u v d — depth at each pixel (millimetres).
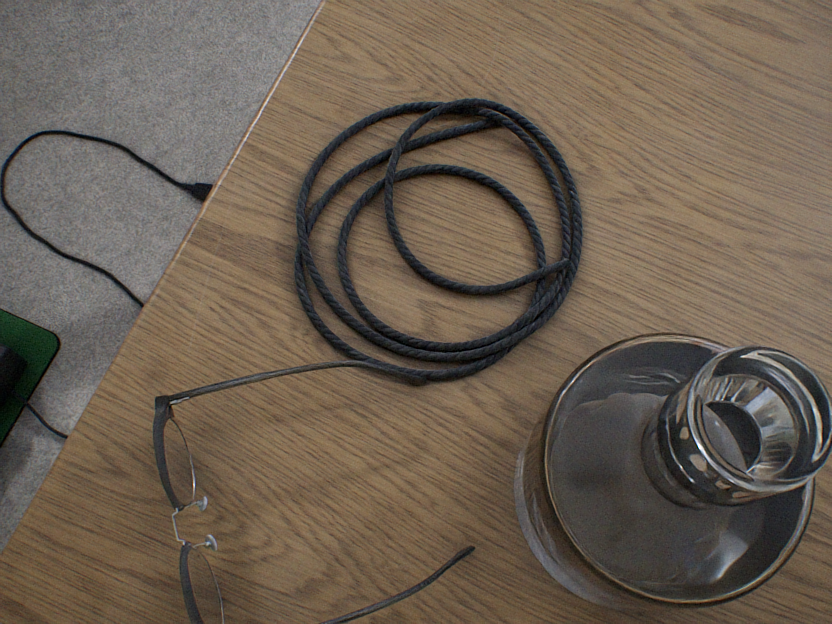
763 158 620
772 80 638
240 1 1513
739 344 580
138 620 516
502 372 568
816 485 555
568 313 581
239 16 1505
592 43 641
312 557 531
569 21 645
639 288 588
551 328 578
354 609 523
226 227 589
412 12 642
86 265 1367
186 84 1464
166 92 1458
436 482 546
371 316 570
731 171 616
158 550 528
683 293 588
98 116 1440
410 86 625
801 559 542
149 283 1363
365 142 611
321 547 532
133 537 530
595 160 614
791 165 619
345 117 616
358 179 603
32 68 1461
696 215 605
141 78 1463
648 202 606
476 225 596
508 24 643
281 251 586
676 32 647
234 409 554
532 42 639
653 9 651
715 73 638
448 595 527
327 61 628
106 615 517
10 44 1472
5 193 1396
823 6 658
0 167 1408
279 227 590
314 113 616
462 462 550
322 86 622
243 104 1457
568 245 589
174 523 498
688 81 635
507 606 527
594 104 627
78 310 1346
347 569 529
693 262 595
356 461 548
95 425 548
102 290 1357
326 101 619
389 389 562
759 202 610
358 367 565
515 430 558
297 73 624
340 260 579
